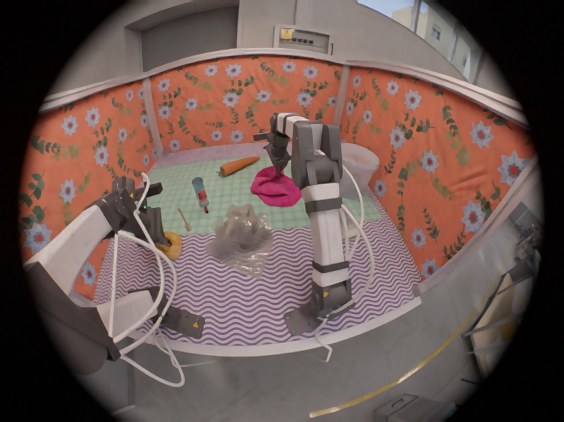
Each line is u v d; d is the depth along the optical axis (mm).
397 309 396
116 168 526
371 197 755
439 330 869
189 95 748
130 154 630
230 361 864
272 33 647
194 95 758
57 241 62
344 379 764
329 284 308
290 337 358
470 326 729
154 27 421
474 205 244
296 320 383
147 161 820
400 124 508
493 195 170
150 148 835
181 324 338
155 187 369
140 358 659
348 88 801
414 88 361
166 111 774
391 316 383
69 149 202
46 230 129
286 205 663
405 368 709
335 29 609
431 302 1117
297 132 284
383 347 912
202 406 524
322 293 304
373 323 375
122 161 568
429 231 442
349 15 488
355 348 947
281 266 502
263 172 745
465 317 842
